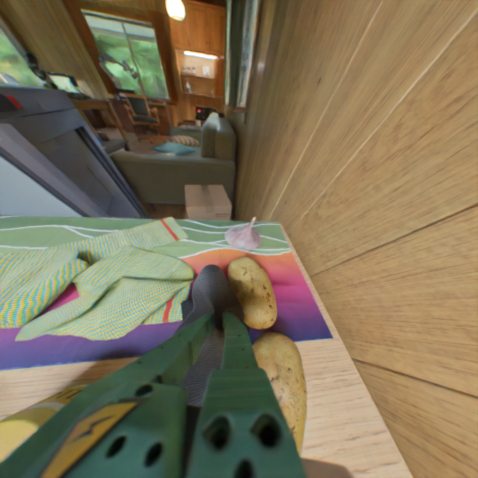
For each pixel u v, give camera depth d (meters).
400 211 0.121
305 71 0.254
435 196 0.101
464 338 0.089
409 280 0.115
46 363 0.111
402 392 0.119
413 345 0.113
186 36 2.730
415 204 0.112
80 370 0.111
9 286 0.129
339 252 0.181
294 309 0.161
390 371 0.128
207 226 0.251
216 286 0.113
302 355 0.132
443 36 0.098
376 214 0.139
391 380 0.127
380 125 0.137
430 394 0.104
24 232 0.203
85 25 2.661
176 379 0.057
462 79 0.090
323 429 0.102
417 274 0.110
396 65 0.124
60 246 0.188
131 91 2.871
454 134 0.093
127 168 0.932
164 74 3.237
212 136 0.912
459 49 0.091
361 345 0.153
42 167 0.370
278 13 0.370
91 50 2.904
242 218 0.913
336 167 0.187
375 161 0.140
